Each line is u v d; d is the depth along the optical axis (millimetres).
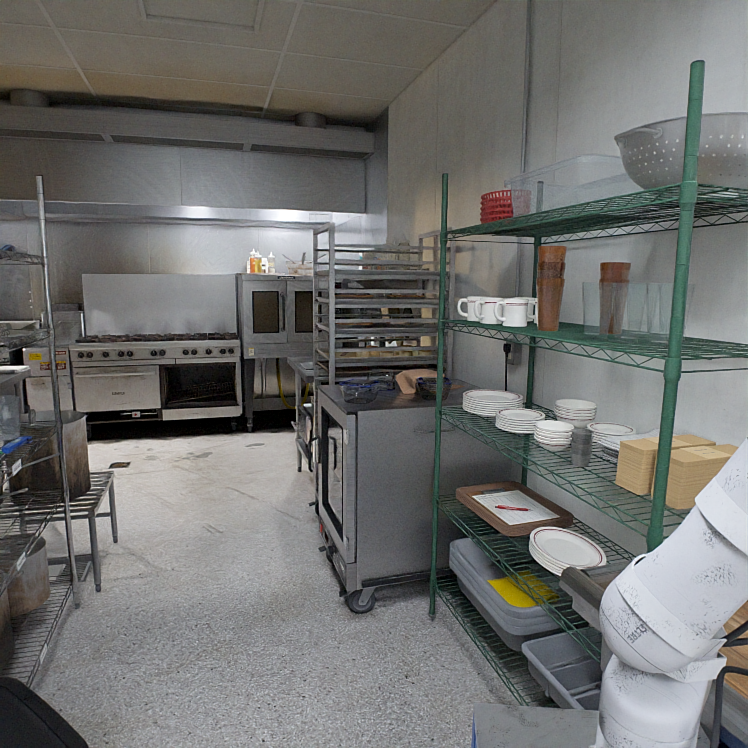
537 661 1682
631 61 1741
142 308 5587
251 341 5177
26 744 929
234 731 1756
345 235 5493
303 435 3884
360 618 2385
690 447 1312
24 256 2084
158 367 5058
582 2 1951
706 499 442
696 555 440
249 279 5077
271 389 6285
